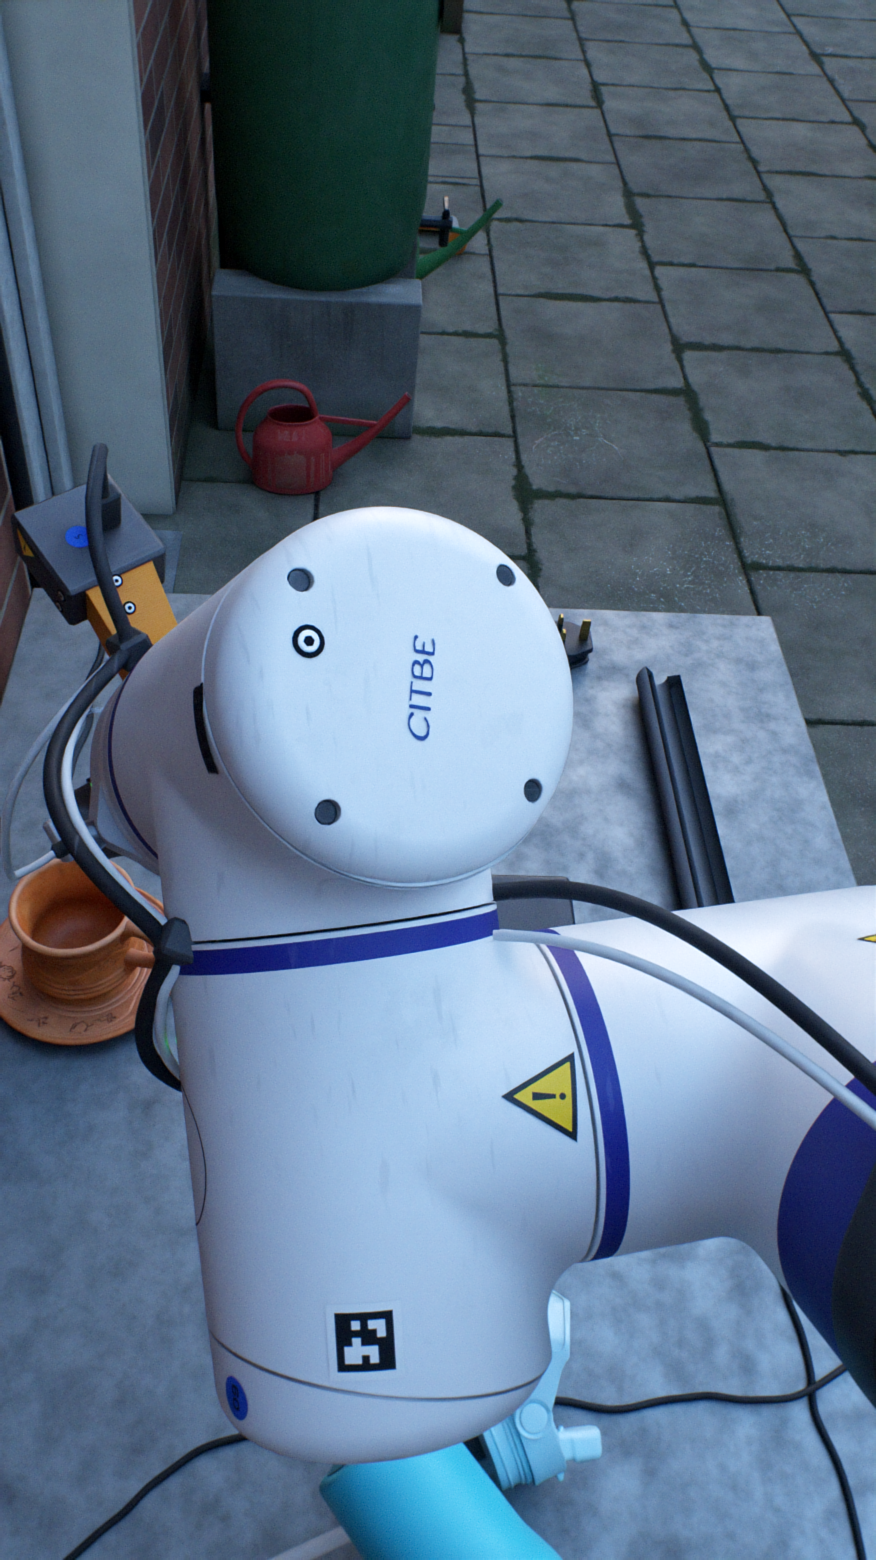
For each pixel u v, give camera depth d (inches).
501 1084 13.30
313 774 11.68
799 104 174.17
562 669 12.98
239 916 13.25
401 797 12.02
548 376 121.39
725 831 42.32
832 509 109.56
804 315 133.10
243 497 105.24
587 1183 13.39
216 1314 13.73
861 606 100.81
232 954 13.27
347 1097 12.92
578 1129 13.32
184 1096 14.20
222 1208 13.47
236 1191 13.30
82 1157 33.21
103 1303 30.75
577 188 150.85
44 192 83.32
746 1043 13.59
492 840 12.44
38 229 85.17
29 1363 29.73
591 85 173.79
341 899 12.87
